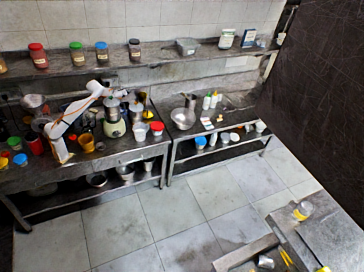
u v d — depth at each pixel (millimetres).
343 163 450
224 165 3169
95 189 2342
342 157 450
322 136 478
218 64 2715
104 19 1876
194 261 2292
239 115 2588
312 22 446
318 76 458
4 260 1910
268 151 3467
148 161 2610
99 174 2461
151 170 2590
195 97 2458
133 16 1953
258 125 2950
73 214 2440
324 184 498
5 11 1583
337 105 437
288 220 1212
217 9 2232
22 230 2267
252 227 2617
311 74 471
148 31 2095
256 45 2523
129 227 2429
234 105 2700
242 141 2845
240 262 1567
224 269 1491
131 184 2441
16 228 2272
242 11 2363
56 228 2323
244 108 2683
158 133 2173
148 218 2522
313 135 497
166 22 2108
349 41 395
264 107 610
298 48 484
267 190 2987
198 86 2780
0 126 1821
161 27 2121
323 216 1232
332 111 448
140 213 2548
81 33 1875
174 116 2364
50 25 1748
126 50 2079
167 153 2554
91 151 1963
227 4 2240
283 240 1168
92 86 1704
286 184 3094
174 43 2271
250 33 2363
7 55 1752
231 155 3041
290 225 1194
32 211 2110
